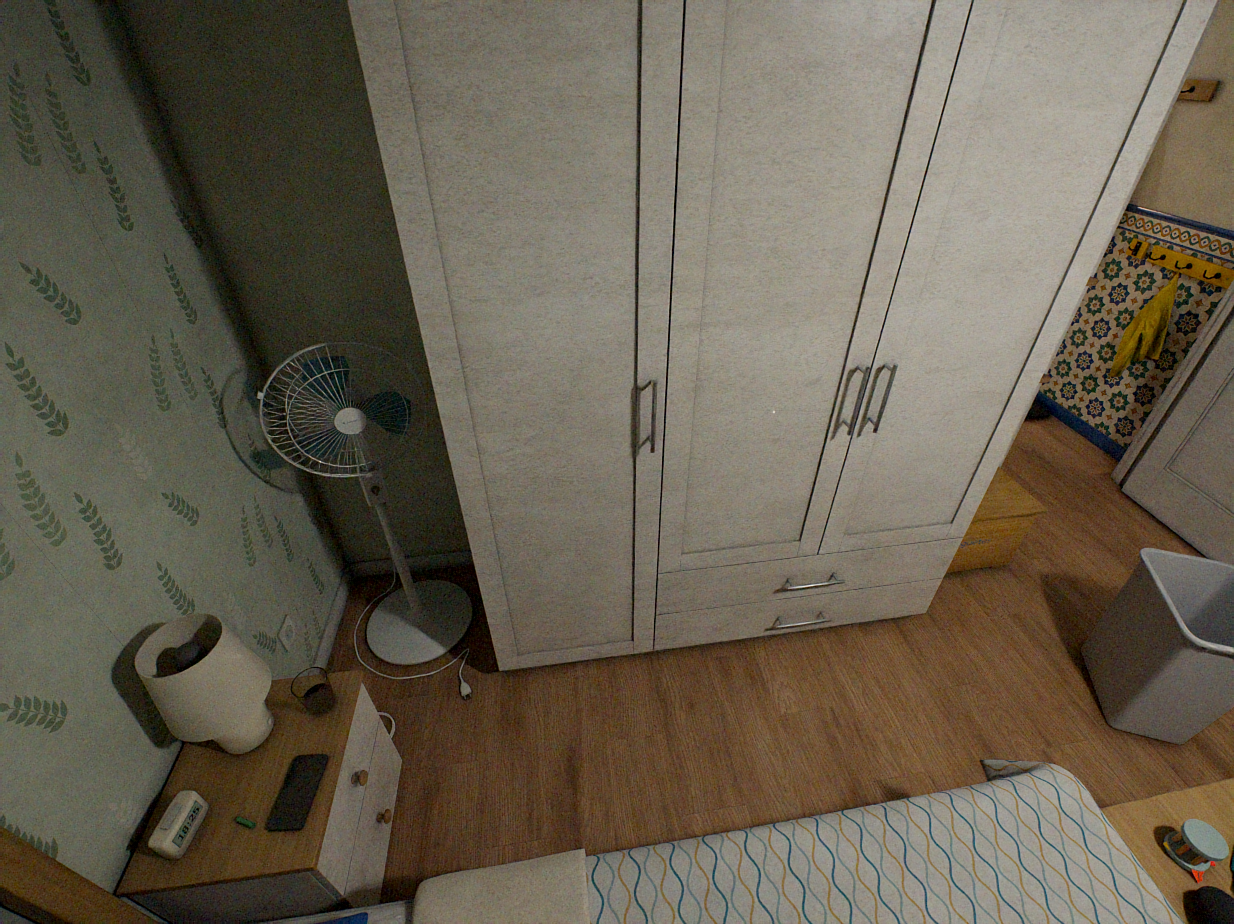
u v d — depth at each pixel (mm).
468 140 985
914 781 1680
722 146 1054
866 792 1656
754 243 1174
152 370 1261
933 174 1136
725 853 1061
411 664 1997
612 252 1140
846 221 1175
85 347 1076
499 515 1504
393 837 1557
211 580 1410
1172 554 1764
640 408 1363
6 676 860
